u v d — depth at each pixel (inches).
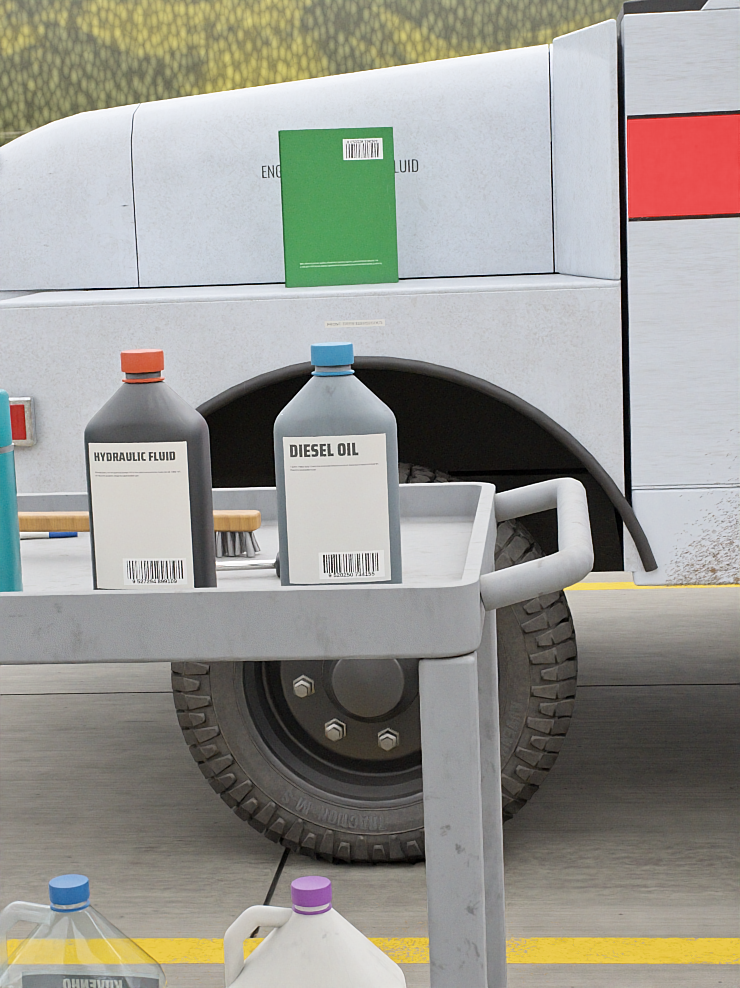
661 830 136.44
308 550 63.17
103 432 63.07
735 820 138.00
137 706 176.02
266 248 137.96
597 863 130.27
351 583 63.30
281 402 146.78
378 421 62.65
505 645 127.91
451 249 136.73
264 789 130.52
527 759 128.27
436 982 62.44
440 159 135.83
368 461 62.68
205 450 63.54
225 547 75.72
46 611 61.57
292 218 130.89
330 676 128.62
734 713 165.84
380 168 131.73
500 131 135.14
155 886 129.25
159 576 63.37
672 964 112.97
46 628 61.65
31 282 141.90
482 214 136.15
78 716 173.40
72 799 149.06
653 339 123.32
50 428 127.96
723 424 123.75
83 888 79.71
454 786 61.36
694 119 120.95
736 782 146.73
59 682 186.19
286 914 78.65
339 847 130.44
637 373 123.75
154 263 138.89
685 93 120.78
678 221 122.03
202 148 137.45
